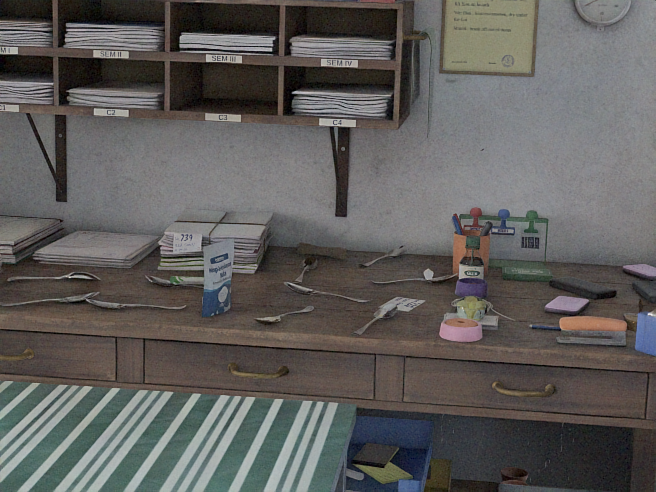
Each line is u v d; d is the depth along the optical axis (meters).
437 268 3.129
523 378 2.534
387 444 3.067
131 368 2.641
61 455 1.543
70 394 1.764
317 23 3.219
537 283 3.005
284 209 3.328
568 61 3.162
